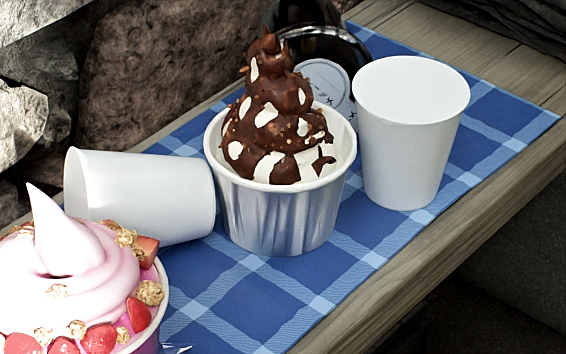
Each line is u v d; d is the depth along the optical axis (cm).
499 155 84.7
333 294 73.7
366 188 80.5
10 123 83.9
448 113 74.6
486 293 136.0
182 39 94.5
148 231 72.6
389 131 74.8
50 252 60.4
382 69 78.2
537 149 85.5
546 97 90.5
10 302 59.5
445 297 135.5
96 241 62.0
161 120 97.6
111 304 60.9
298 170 72.8
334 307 72.8
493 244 131.3
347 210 79.8
